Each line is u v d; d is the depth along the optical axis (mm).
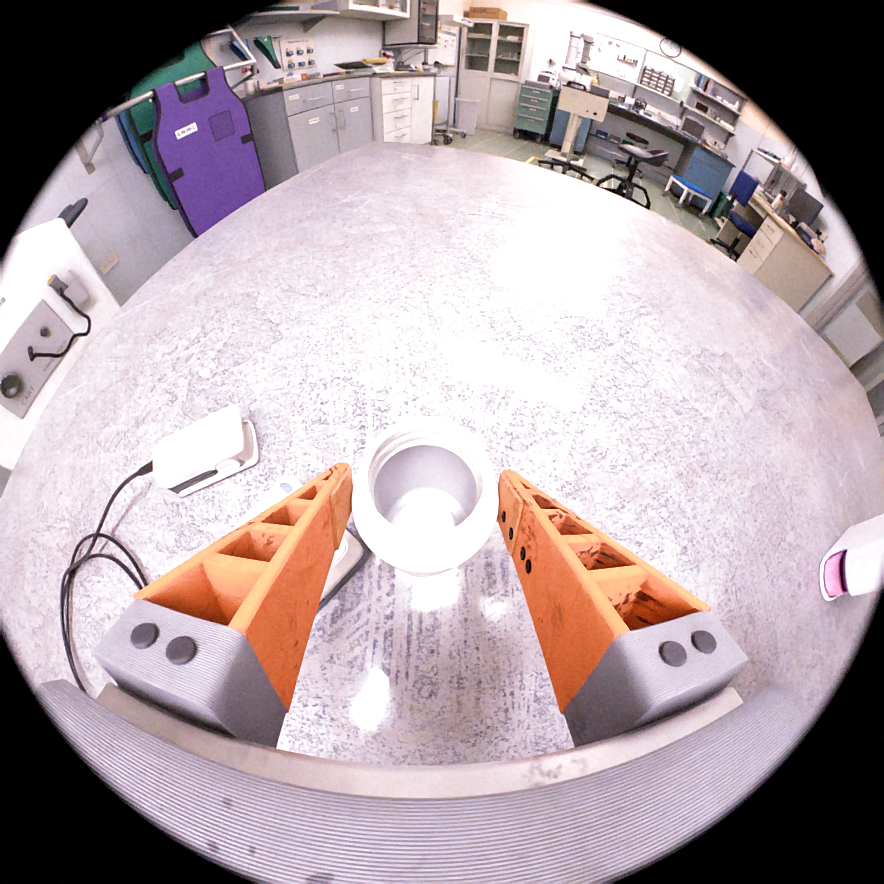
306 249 266
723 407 205
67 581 118
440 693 126
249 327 219
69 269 394
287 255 263
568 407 195
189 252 284
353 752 109
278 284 242
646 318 242
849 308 863
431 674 130
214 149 884
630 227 335
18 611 96
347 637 136
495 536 160
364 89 1291
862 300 725
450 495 165
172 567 142
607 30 1239
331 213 302
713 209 2455
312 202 321
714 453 185
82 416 182
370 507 78
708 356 230
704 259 331
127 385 196
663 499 170
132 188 811
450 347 211
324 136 1356
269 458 174
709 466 181
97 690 94
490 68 2207
